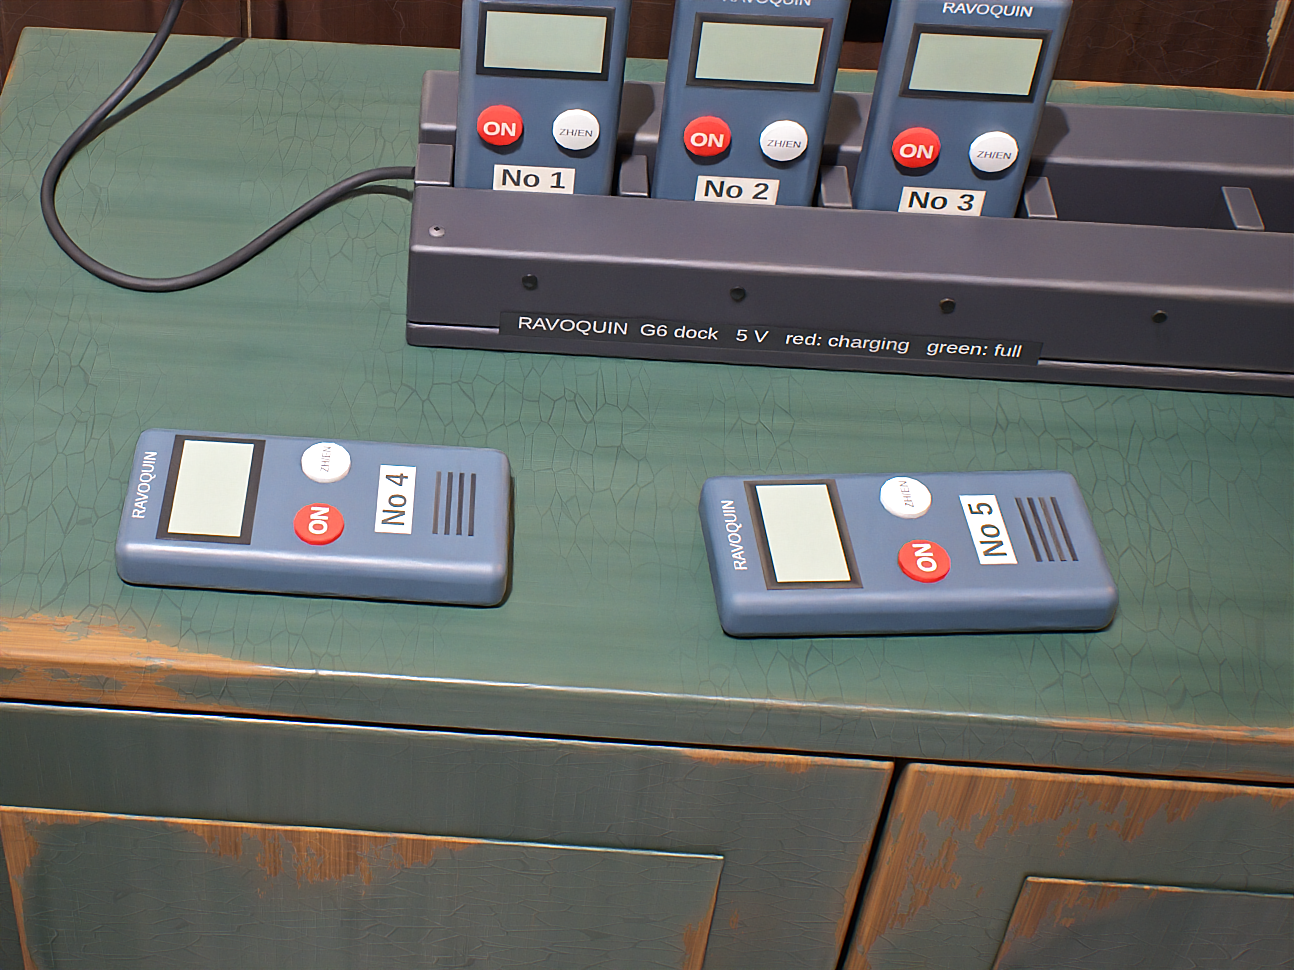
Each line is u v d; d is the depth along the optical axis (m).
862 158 0.804
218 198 0.881
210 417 0.788
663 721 0.704
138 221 0.870
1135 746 0.695
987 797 0.719
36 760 0.744
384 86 0.939
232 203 0.879
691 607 0.724
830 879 0.757
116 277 0.838
